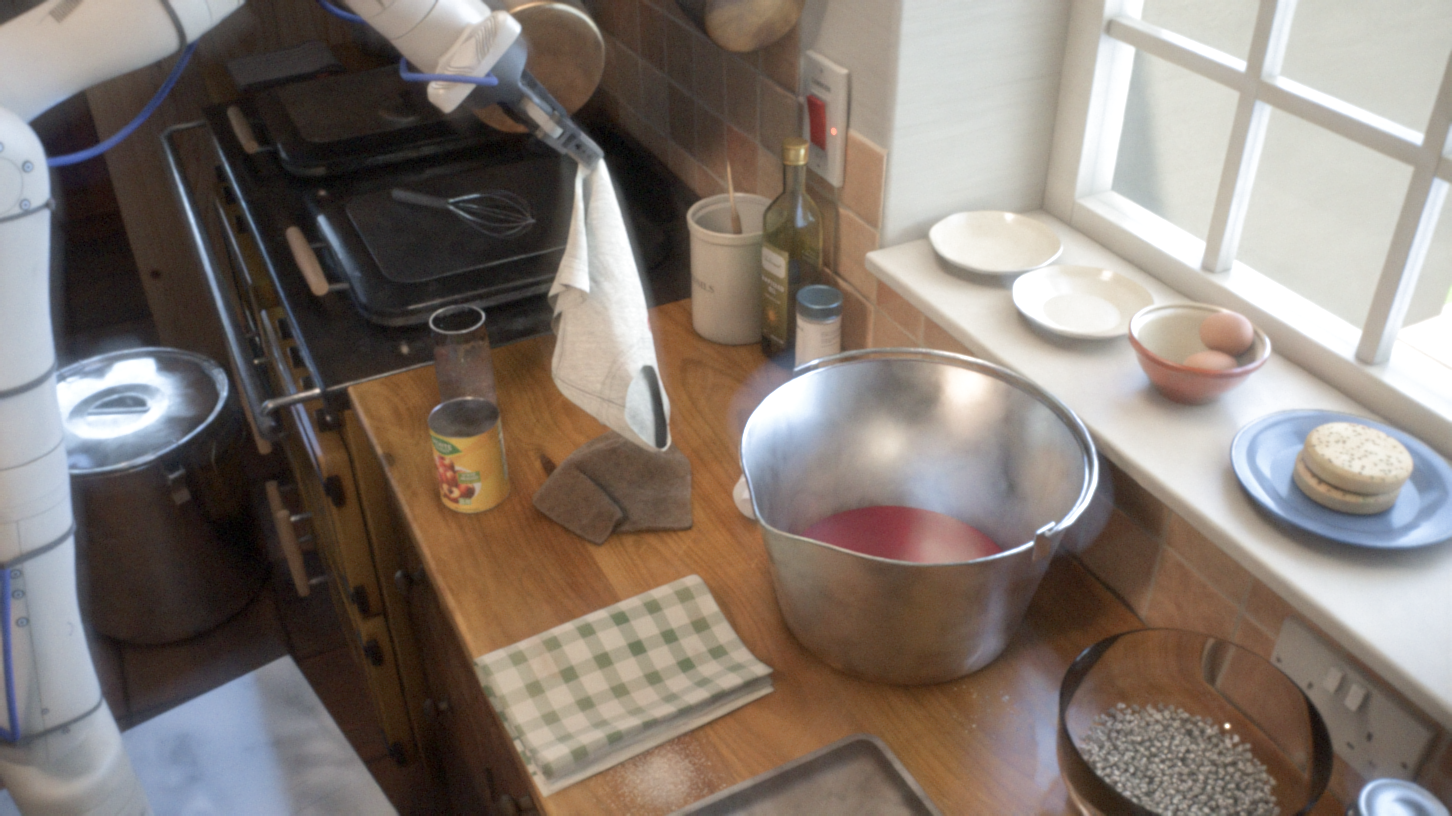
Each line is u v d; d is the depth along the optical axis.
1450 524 1.033
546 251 1.752
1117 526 1.223
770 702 1.137
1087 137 1.479
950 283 1.419
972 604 1.062
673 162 1.985
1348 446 1.078
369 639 1.863
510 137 2.189
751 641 1.200
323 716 1.303
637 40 1.984
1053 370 1.269
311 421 1.745
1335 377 1.237
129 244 3.884
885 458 1.310
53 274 3.729
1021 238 1.486
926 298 1.393
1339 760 1.035
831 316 1.479
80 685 0.932
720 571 1.282
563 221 1.827
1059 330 1.286
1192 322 1.258
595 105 2.239
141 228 2.768
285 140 2.115
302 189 2.058
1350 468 1.052
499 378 1.583
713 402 1.533
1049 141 1.530
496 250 1.754
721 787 1.059
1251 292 1.330
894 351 1.266
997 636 1.130
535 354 1.629
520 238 1.784
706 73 1.788
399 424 1.503
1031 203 1.570
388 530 1.724
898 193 1.463
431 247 1.765
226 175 2.169
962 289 1.408
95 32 0.810
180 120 2.689
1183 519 1.133
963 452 1.283
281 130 2.150
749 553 1.305
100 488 2.187
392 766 2.204
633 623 1.175
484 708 1.365
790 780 1.056
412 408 1.530
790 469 1.261
